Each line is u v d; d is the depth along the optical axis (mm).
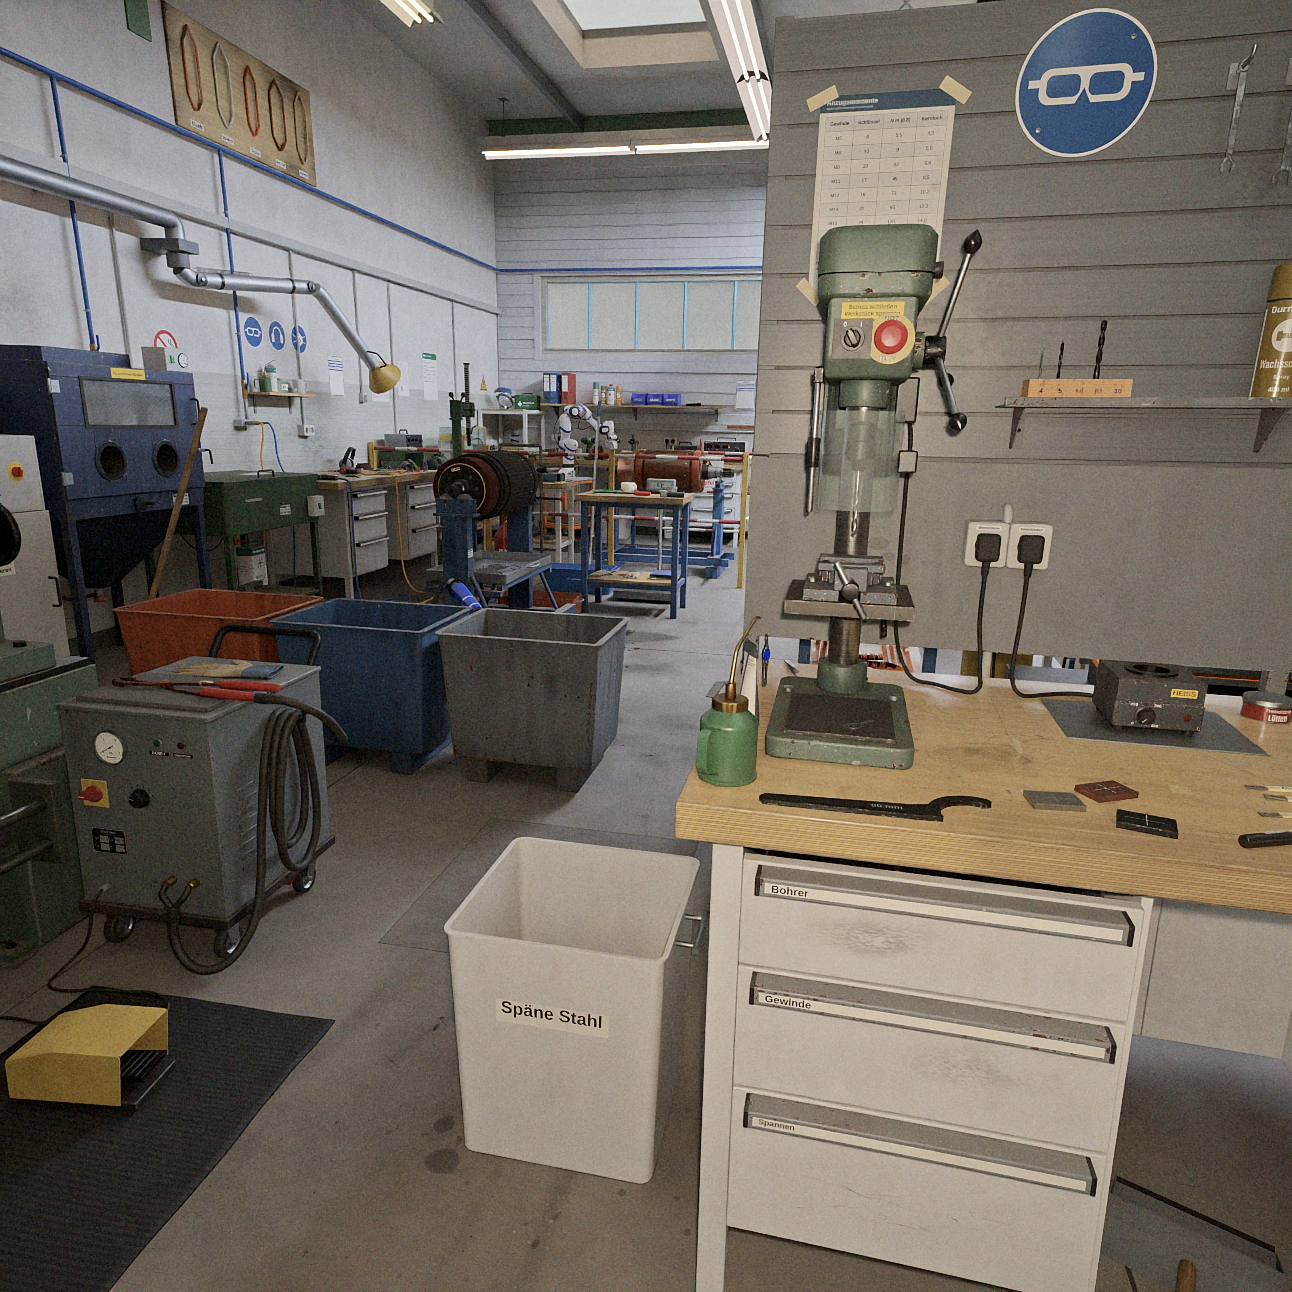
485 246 9640
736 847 1156
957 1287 1432
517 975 1533
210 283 5308
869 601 1212
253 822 2219
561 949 1493
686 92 8519
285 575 6577
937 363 1210
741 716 1138
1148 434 1511
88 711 2085
